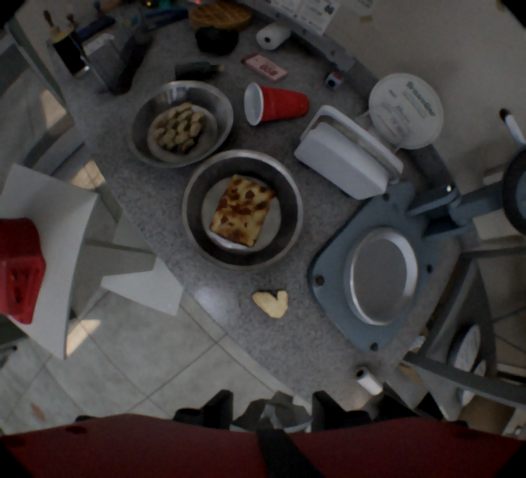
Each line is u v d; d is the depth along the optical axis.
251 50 0.400
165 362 1.059
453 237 0.460
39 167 0.860
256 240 0.316
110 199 1.108
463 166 0.394
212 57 0.376
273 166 0.327
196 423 0.056
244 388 1.129
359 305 0.324
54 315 0.251
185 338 1.107
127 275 1.072
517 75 0.114
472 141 0.328
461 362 0.342
